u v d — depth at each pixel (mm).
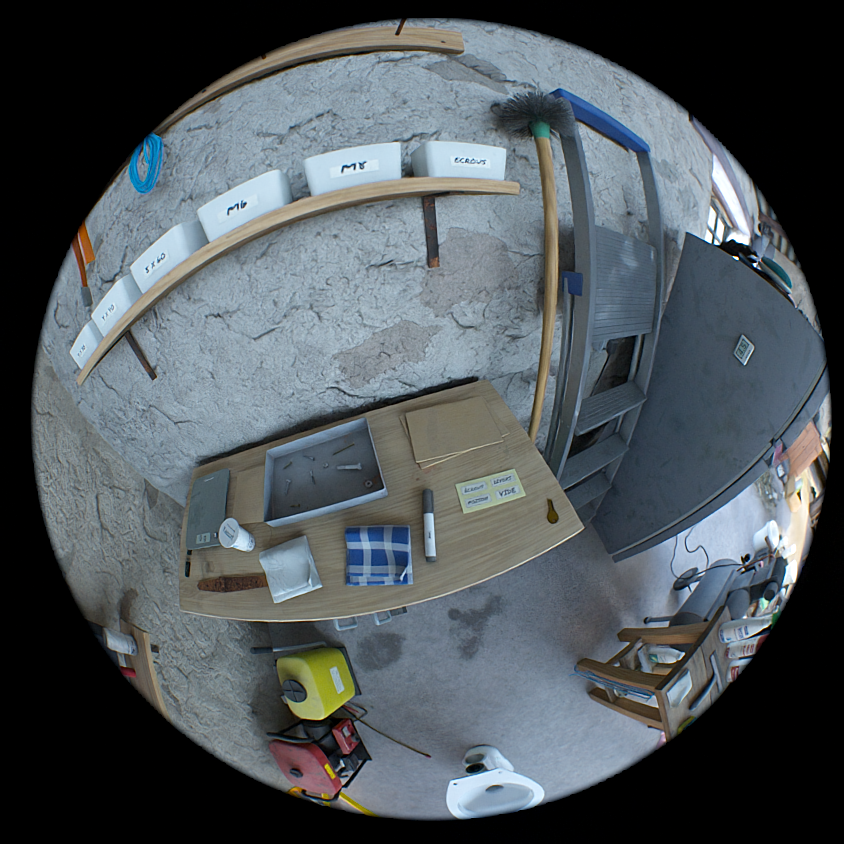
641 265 373
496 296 529
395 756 329
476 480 466
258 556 368
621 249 342
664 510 619
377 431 567
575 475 692
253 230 175
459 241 405
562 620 826
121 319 125
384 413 602
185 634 314
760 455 210
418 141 232
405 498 454
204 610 256
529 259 475
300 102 101
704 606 333
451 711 560
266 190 155
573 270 508
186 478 581
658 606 683
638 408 645
